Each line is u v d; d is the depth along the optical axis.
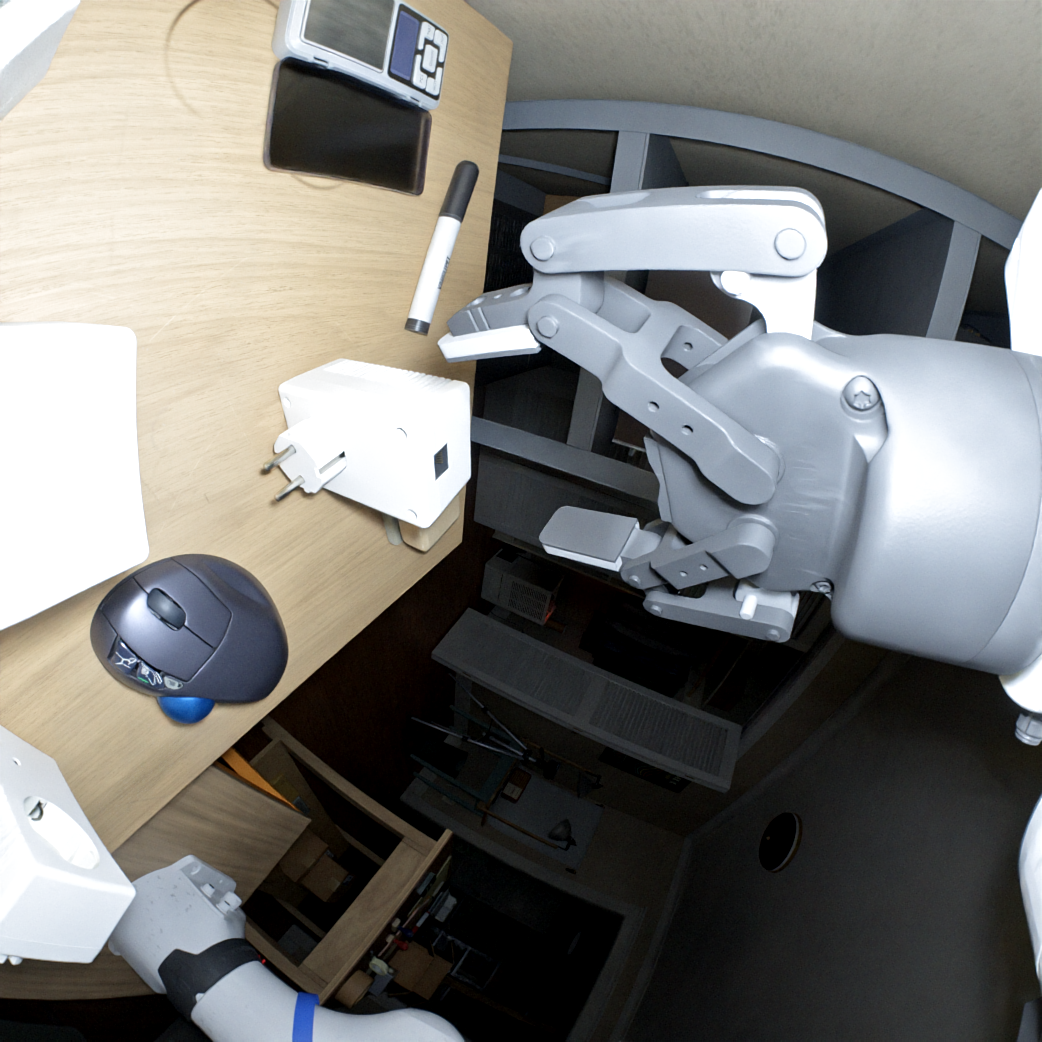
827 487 0.080
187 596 0.173
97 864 0.088
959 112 0.113
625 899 2.471
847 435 0.069
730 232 0.056
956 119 0.122
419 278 0.268
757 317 1.311
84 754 0.141
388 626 2.041
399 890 0.841
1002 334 0.445
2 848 0.052
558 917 5.776
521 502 2.282
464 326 0.115
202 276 0.145
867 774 1.322
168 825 0.292
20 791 0.078
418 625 2.340
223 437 0.189
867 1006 0.483
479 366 0.712
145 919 0.220
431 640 2.573
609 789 3.046
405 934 0.765
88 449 0.068
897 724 1.287
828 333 0.070
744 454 0.079
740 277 0.061
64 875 0.065
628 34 0.204
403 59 0.151
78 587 0.072
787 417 0.075
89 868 0.086
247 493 0.215
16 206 0.062
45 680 0.121
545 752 3.142
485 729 3.459
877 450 0.064
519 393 1.996
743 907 1.590
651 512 1.927
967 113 0.108
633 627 2.591
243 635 0.200
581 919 4.436
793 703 1.903
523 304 0.098
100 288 0.107
